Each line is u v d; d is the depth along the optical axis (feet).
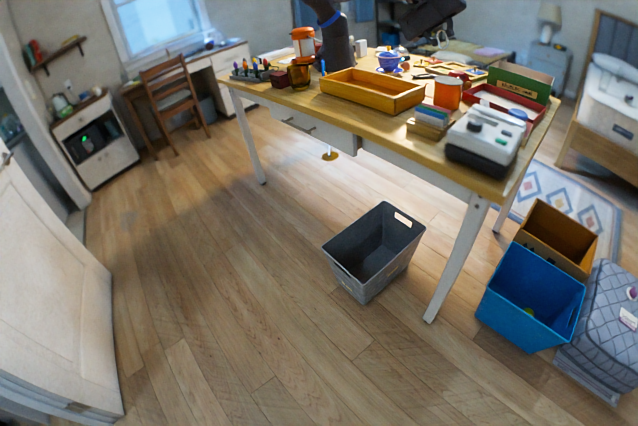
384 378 2.782
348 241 3.591
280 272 4.073
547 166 5.072
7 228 1.859
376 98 2.200
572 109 7.292
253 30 8.888
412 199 4.859
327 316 3.473
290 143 6.829
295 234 4.596
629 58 4.851
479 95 2.404
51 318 2.130
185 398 2.716
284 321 3.482
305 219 4.822
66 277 2.828
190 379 2.914
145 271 4.325
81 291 3.097
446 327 3.108
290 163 6.162
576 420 1.734
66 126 5.176
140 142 8.218
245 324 3.490
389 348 3.044
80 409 1.834
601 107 3.511
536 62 7.610
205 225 5.025
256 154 5.184
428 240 4.154
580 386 2.018
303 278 3.952
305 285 3.862
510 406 2.186
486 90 2.492
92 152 6.156
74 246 3.361
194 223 5.103
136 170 7.211
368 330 3.258
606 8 4.630
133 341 3.312
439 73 2.906
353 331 3.275
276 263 4.204
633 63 4.802
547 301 2.747
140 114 7.775
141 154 7.993
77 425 2.160
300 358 3.085
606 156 3.815
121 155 6.816
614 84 4.295
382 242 4.175
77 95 5.876
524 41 8.354
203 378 2.929
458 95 2.083
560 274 2.484
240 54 7.386
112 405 2.325
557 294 2.591
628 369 1.508
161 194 6.023
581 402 1.866
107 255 4.721
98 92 5.587
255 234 4.703
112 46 5.929
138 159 7.438
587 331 2.040
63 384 1.740
